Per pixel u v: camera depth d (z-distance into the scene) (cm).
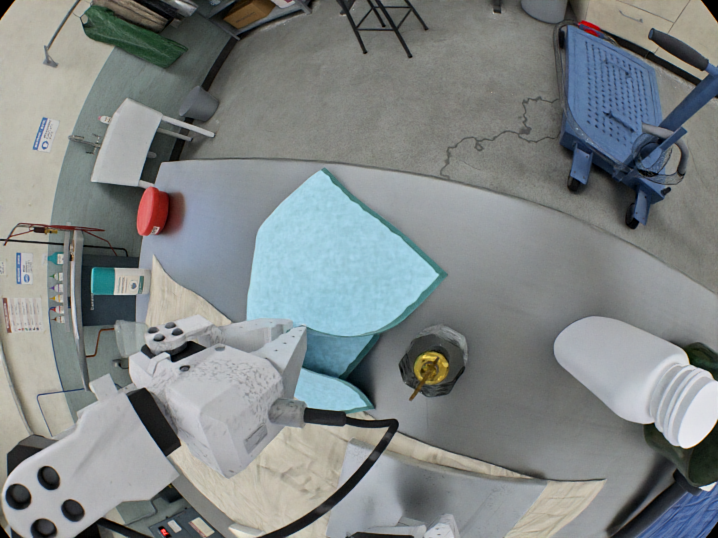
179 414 6.6
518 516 12.7
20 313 69.1
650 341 5.5
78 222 118.8
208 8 127.0
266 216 24.9
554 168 83.0
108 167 99.6
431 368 12.1
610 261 12.8
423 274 18.7
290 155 135.5
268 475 25.1
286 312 20.5
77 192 110.3
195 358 8.9
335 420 8.8
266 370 9.2
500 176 93.3
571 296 14.3
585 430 12.5
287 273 20.4
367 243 19.4
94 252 140.3
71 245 89.4
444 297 18.2
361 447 19.2
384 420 8.9
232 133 159.7
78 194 111.8
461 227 17.8
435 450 17.6
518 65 84.8
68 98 67.1
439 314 18.3
